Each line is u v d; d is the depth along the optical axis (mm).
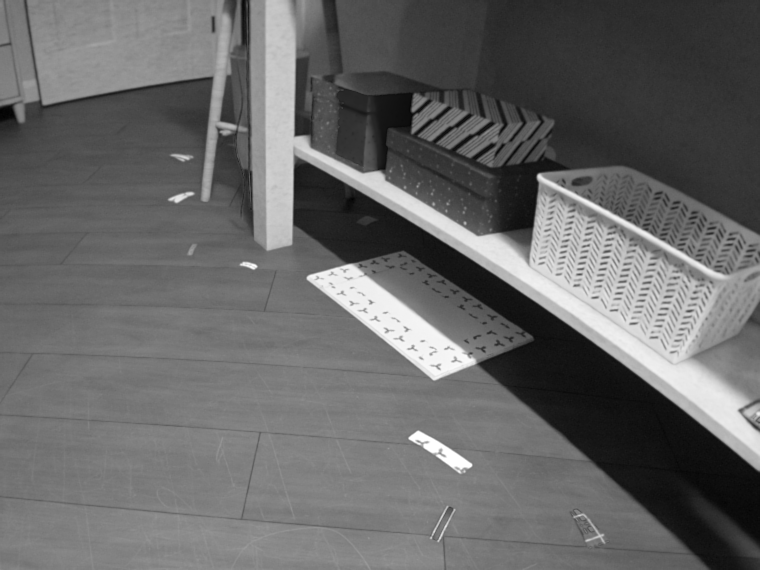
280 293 1315
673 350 763
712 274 656
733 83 987
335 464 969
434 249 1502
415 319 1257
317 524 887
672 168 1198
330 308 1280
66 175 1838
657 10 1041
